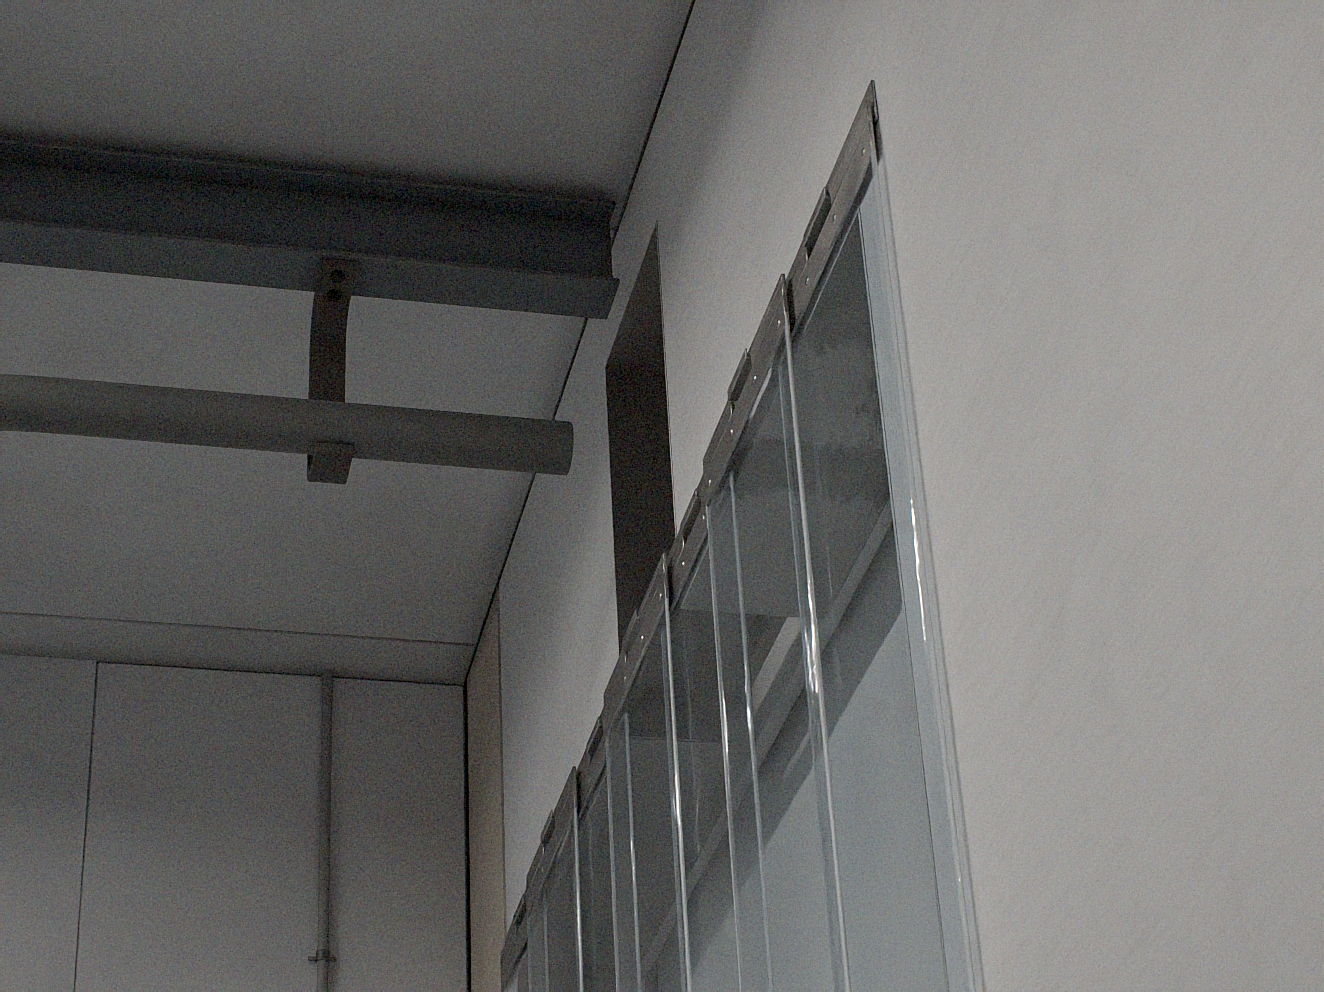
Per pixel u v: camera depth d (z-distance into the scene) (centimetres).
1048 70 186.9
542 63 306.1
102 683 408.6
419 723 416.7
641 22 301.4
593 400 338.1
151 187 313.8
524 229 322.5
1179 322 161.4
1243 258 153.3
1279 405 147.2
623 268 326.2
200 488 373.4
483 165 320.2
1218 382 155.2
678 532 284.9
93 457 366.0
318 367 313.6
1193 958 152.3
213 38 300.1
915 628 205.7
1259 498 148.7
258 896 395.7
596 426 334.9
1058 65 185.1
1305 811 140.4
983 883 186.7
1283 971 141.4
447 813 409.6
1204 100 160.4
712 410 275.7
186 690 411.1
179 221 312.1
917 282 212.1
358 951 394.5
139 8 295.7
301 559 389.8
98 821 396.5
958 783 193.4
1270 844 144.0
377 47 302.6
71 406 293.0
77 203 310.3
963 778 192.4
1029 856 178.5
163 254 308.5
